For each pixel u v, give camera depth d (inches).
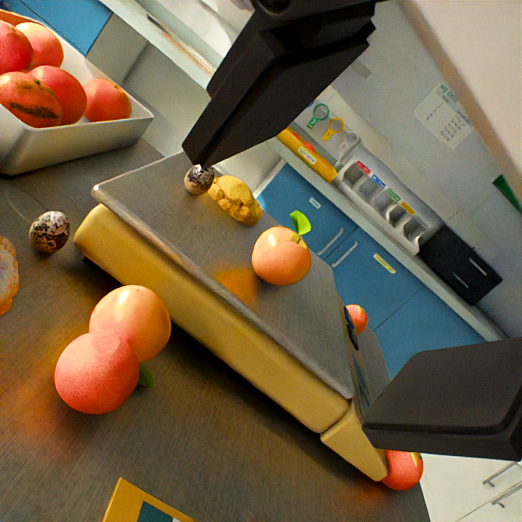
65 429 8.61
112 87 20.68
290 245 13.46
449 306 74.18
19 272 10.94
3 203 12.49
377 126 86.49
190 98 87.16
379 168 89.33
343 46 3.18
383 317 76.33
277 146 66.40
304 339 13.33
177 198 14.87
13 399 8.29
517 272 93.60
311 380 13.31
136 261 12.41
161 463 9.60
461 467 68.13
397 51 81.19
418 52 80.78
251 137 3.99
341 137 88.03
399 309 75.44
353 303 76.05
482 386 3.41
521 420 2.93
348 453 13.99
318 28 2.72
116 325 9.98
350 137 87.83
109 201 11.65
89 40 65.49
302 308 15.22
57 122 15.13
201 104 87.33
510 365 3.42
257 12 2.74
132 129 21.29
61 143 15.11
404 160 86.26
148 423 10.21
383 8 78.79
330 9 2.47
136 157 22.75
